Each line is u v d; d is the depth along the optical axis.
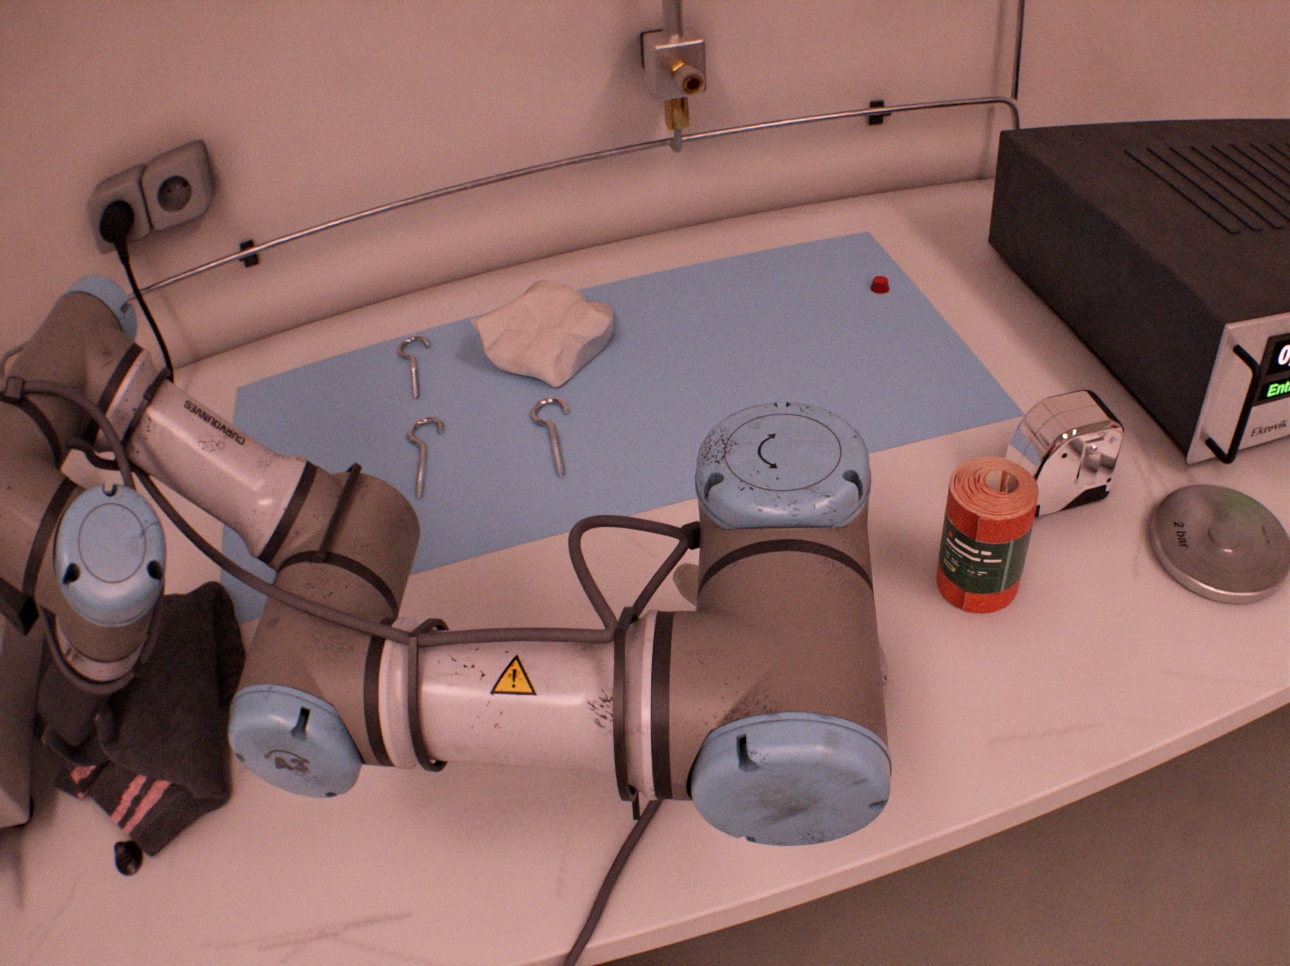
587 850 0.596
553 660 0.461
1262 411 0.821
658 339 0.954
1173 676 0.695
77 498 0.355
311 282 0.964
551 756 0.460
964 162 1.186
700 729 0.444
